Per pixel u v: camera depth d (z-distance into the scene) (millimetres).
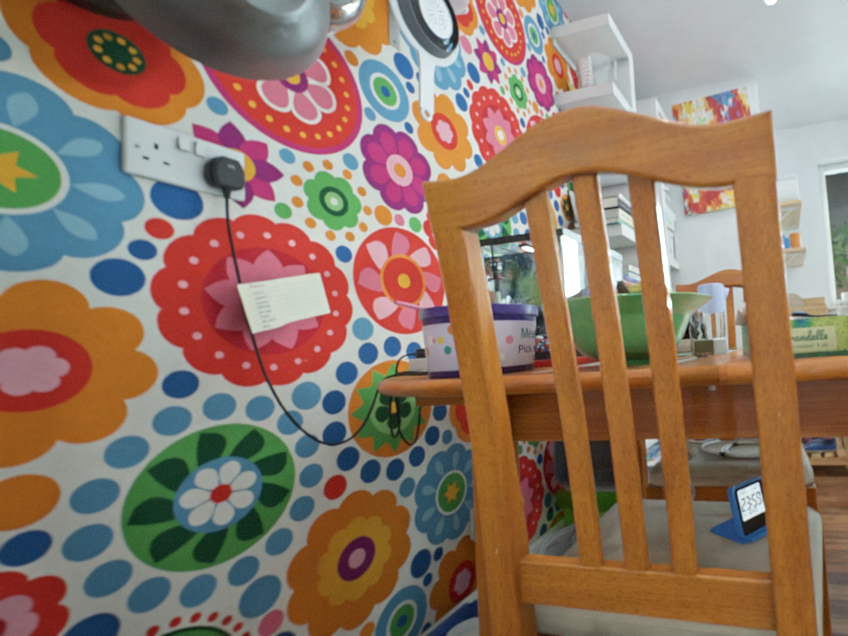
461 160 1339
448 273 497
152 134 672
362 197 1009
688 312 726
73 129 602
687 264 2803
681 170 409
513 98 1641
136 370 638
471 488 1261
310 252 888
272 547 780
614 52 2100
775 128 3492
